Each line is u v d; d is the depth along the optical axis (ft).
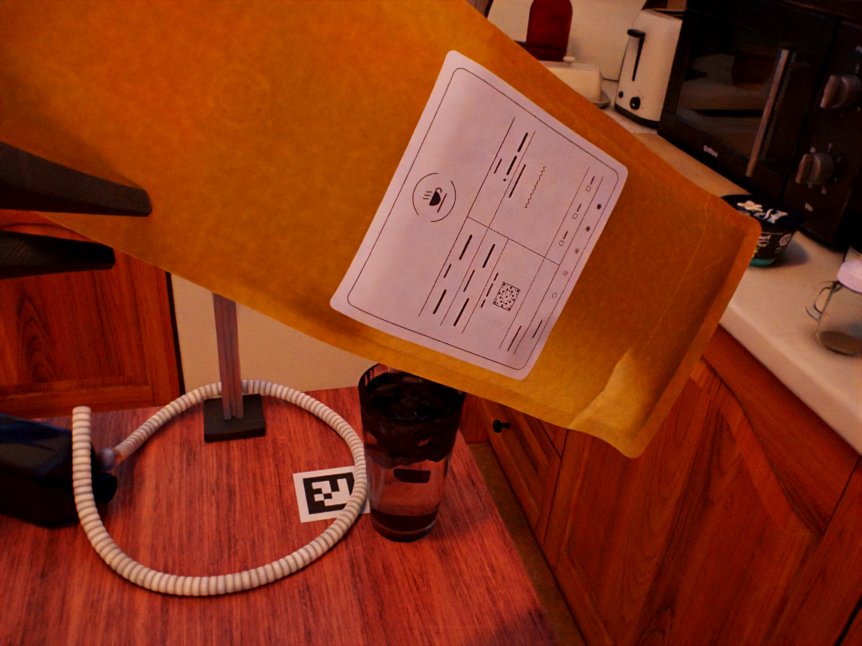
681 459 3.314
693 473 3.232
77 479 2.053
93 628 1.872
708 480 3.130
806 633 2.619
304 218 0.922
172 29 0.865
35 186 0.766
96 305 5.342
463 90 0.928
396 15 0.904
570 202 1.054
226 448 2.470
